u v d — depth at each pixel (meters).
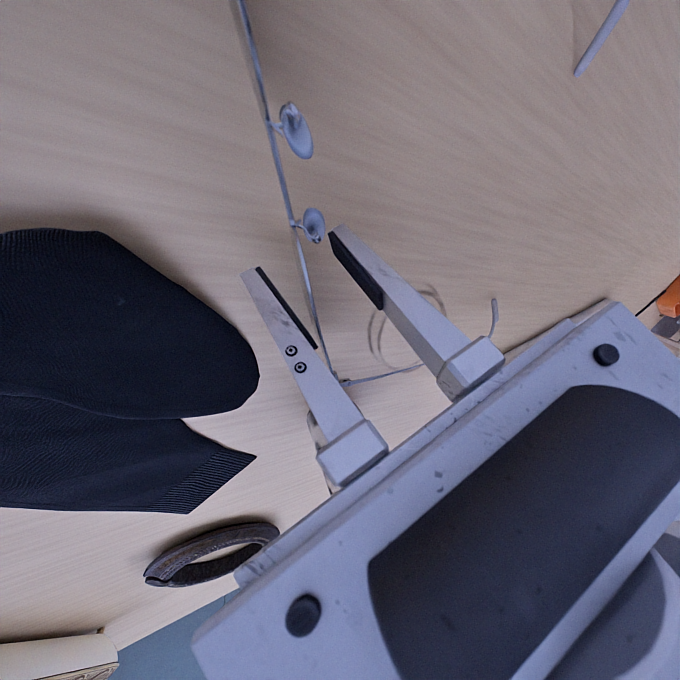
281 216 0.077
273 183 0.071
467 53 0.073
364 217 0.089
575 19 0.081
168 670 1.046
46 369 0.067
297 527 0.051
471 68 0.076
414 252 0.109
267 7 0.052
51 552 0.118
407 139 0.080
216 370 0.097
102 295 0.061
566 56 0.087
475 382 0.060
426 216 0.101
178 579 0.175
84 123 0.050
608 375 0.053
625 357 0.054
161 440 0.105
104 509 0.115
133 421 0.094
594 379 0.052
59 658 0.151
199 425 0.112
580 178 0.130
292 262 0.087
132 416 0.090
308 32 0.057
